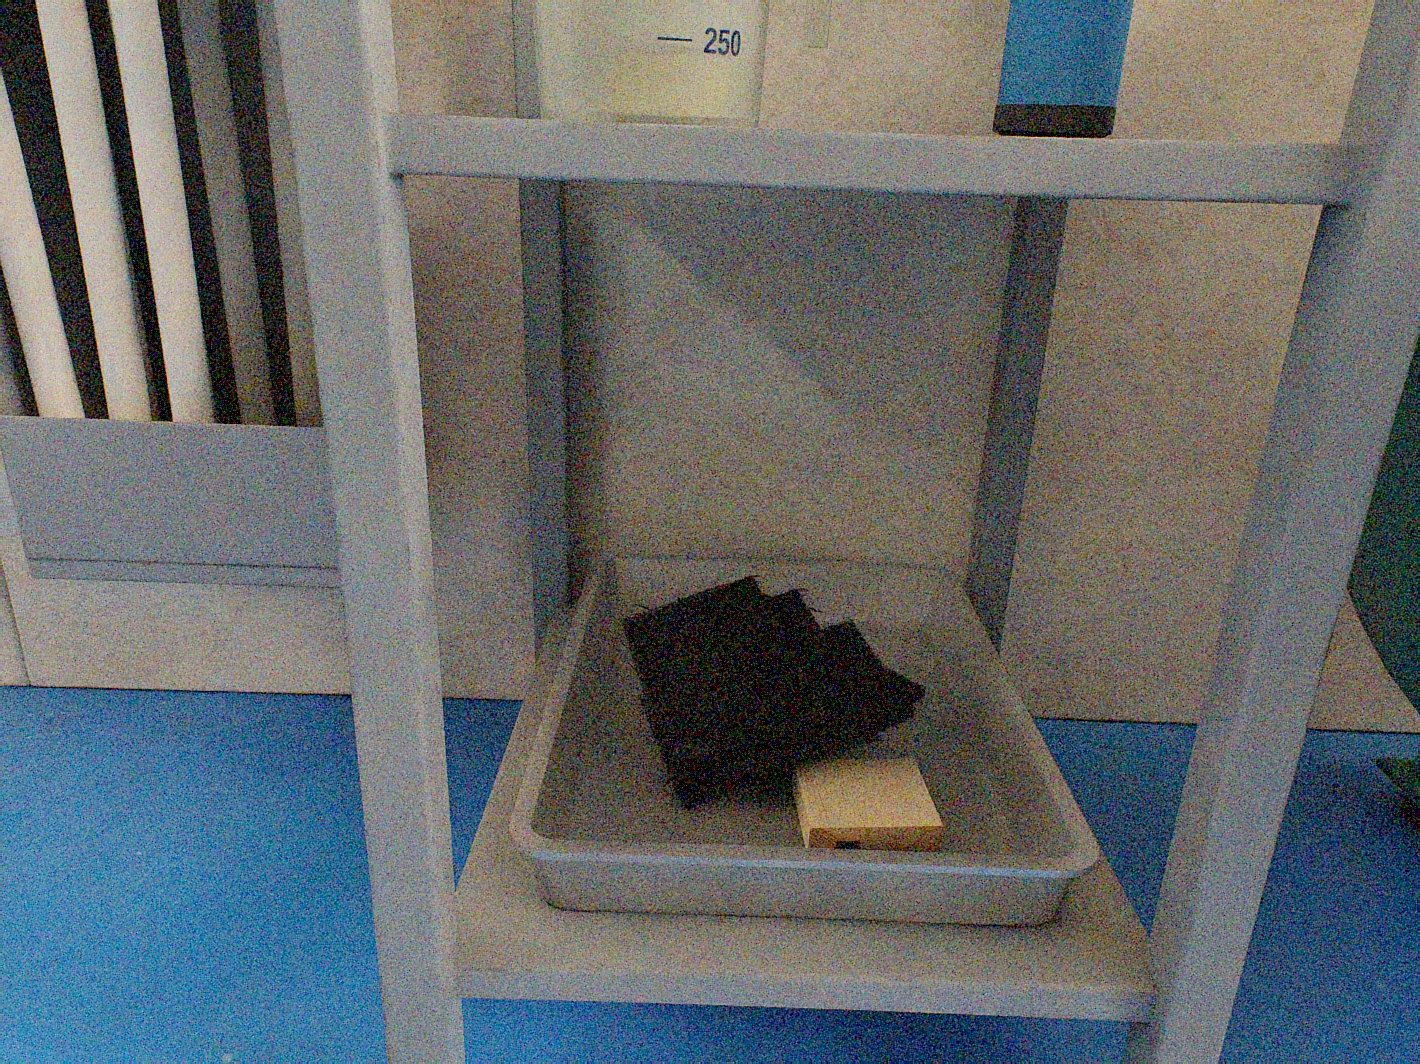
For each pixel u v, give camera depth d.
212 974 0.642
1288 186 0.365
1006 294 0.795
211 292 0.814
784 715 0.616
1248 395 0.840
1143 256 0.801
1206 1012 0.488
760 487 0.872
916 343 0.827
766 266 0.806
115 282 0.687
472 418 0.852
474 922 0.523
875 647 0.809
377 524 0.403
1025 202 0.755
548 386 0.801
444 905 0.483
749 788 0.631
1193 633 0.918
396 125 0.360
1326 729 0.954
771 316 0.820
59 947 0.660
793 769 0.623
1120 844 0.788
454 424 0.854
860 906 0.524
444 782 0.473
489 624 0.920
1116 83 0.414
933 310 0.817
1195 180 0.365
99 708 0.918
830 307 0.817
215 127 0.733
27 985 0.632
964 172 0.364
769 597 0.710
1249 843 0.454
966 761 0.666
